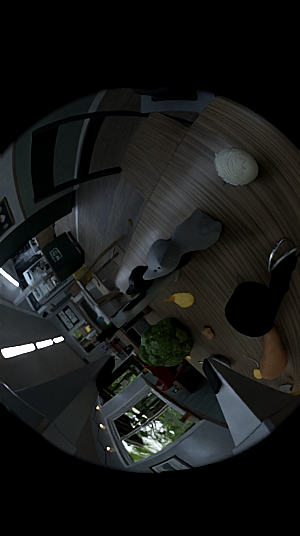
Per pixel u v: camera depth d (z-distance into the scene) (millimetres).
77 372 61
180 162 159
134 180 607
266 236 143
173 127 314
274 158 71
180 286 331
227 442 431
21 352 1734
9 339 1635
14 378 976
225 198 154
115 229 1918
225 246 198
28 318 3537
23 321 2966
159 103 165
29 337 2706
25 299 4396
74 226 3022
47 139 198
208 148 120
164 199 220
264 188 109
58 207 2077
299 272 124
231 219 167
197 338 423
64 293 5481
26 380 1262
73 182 491
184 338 387
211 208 178
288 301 156
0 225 1050
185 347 382
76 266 3760
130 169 574
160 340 372
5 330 1669
